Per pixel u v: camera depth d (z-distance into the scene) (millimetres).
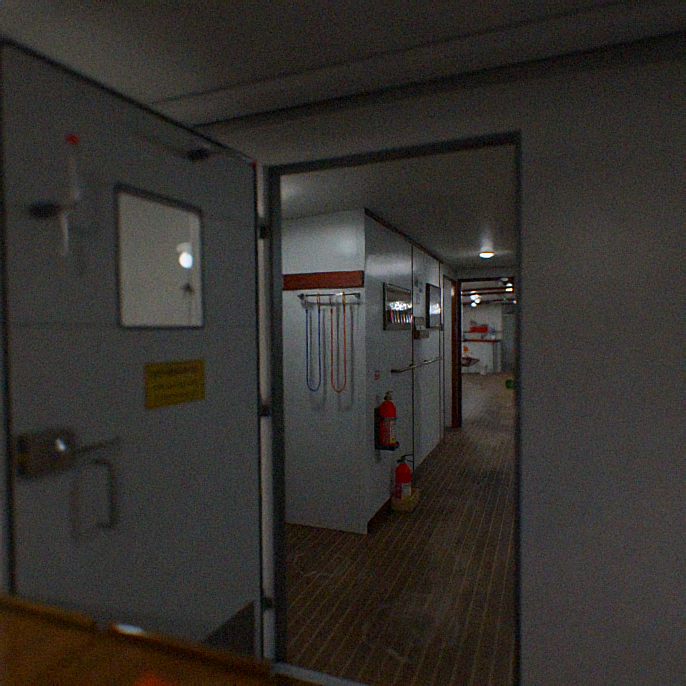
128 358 1334
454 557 2814
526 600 1602
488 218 3453
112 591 1293
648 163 1442
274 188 1899
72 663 823
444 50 1422
